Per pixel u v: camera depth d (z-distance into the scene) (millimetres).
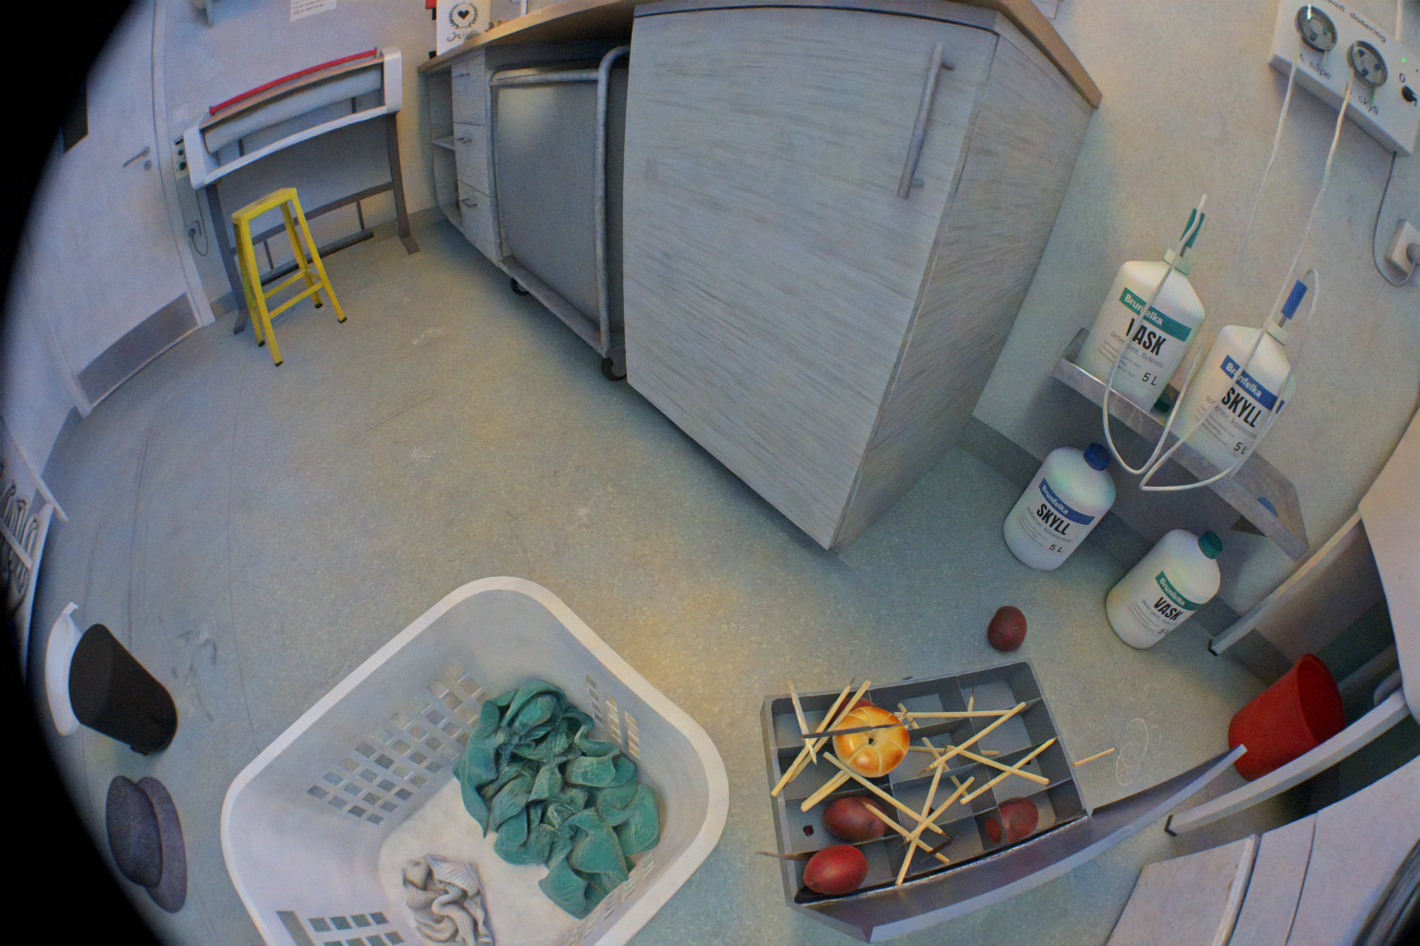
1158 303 567
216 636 453
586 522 875
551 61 1046
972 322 710
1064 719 695
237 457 755
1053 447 1024
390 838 383
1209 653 802
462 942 307
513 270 1313
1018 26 312
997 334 895
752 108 512
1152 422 643
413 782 463
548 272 1152
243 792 192
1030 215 650
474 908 337
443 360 1166
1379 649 445
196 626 438
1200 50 410
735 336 736
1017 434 1080
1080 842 321
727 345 759
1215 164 512
